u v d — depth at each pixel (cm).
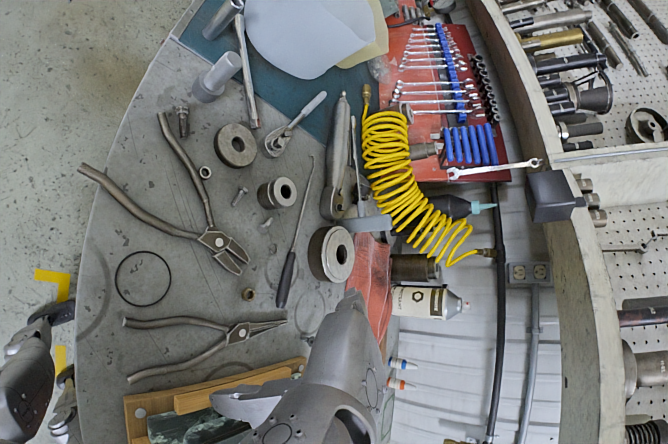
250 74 24.6
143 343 14.7
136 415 11.9
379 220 34.9
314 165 35.8
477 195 61.6
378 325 45.9
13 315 34.9
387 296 46.9
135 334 14.3
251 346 23.7
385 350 50.9
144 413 12.4
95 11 52.4
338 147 36.7
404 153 44.3
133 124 15.3
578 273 25.2
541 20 40.7
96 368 11.2
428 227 45.6
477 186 61.5
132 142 15.3
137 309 14.9
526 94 39.2
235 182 24.2
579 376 20.6
